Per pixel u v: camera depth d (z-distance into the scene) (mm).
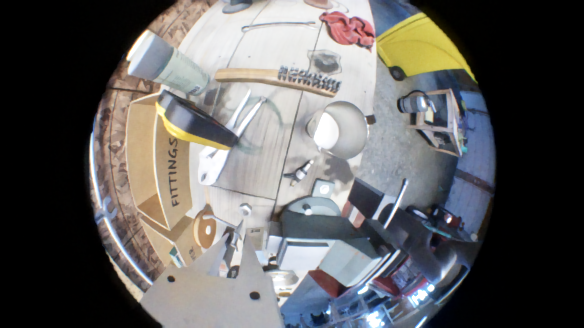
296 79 204
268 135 251
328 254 207
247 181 271
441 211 1246
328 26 178
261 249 231
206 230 231
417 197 1482
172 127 85
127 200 114
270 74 196
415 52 377
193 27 111
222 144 167
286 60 208
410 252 180
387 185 1275
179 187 210
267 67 209
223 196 275
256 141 251
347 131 227
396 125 1084
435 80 905
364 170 1174
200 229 206
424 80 920
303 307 2351
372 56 212
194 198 268
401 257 869
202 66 182
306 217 258
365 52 208
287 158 268
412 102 775
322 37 192
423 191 1483
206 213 242
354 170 294
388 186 1282
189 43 139
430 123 797
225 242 134
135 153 136
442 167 1476
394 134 1110
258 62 203
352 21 152
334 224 251
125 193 108
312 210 275
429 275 81
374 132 1079
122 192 96
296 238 190
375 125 1061
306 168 260
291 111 243
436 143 999
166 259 225
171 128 85
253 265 93
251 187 276
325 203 280
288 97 234
